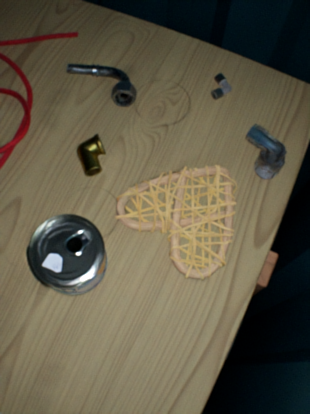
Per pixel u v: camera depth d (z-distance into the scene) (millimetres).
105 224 490
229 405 628
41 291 462
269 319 809
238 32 815
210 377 435
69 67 544
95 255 427
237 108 548
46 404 421
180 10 876
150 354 442
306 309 608
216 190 477
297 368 421
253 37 809
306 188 1024
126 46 579
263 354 724
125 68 565
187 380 434
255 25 779
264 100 554
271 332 747
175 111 544
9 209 493
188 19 890
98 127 533
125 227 489
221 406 678
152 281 469
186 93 554
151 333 450
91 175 508
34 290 462
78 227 437
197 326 453
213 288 468
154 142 527
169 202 475
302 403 361
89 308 457
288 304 722
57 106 543
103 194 502
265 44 811
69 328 449
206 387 431
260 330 840
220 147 527
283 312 730
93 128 532
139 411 422
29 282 465
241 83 562
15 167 512
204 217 469
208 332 451
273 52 822
